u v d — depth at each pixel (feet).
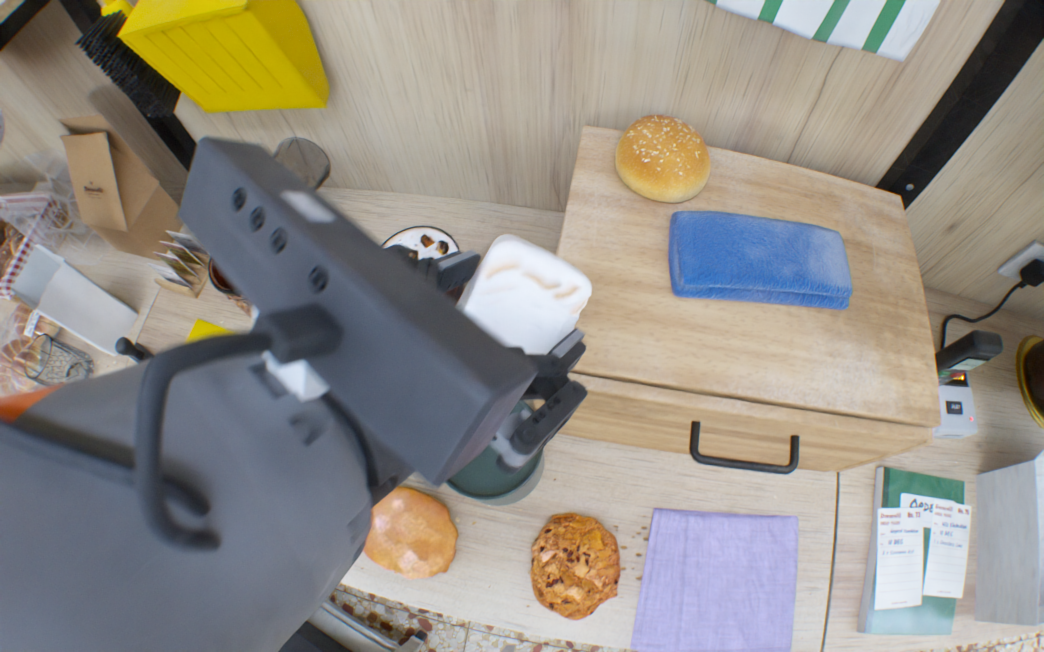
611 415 1.281
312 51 1.357
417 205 2.127
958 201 1.372
